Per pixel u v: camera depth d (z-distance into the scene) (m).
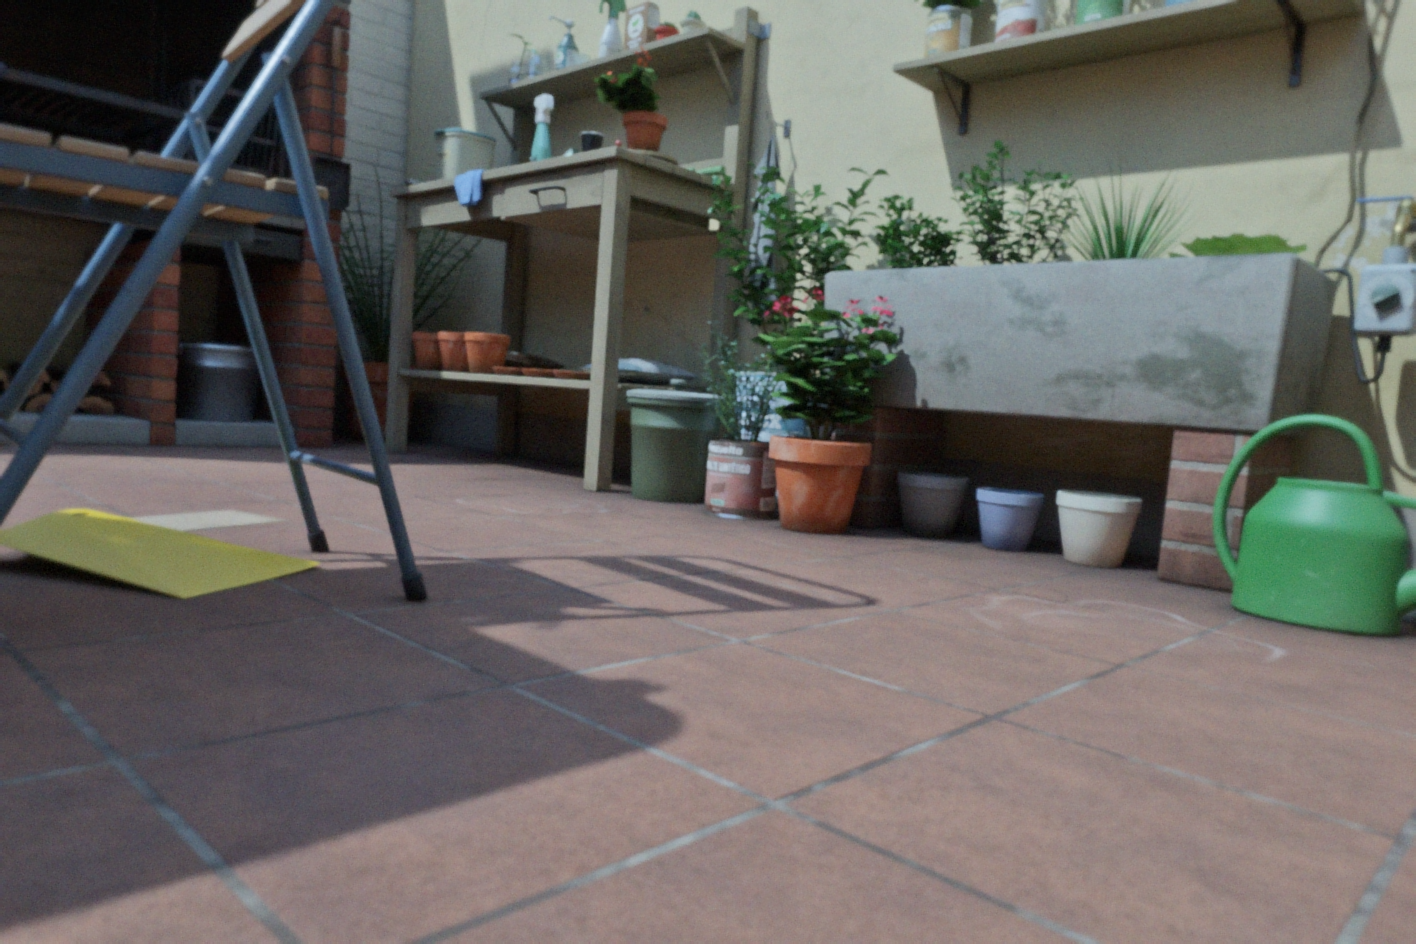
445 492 2.217
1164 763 0.759
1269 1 1.717
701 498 2.394
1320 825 0.657
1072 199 2.012
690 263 2.930
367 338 3.652
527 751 0.686
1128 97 2.033
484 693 0.806
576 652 0.954
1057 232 2.037
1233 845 0.615
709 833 0.580
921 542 1.968
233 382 3.048
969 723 0.824
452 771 0.641
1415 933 0.517
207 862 0.501
